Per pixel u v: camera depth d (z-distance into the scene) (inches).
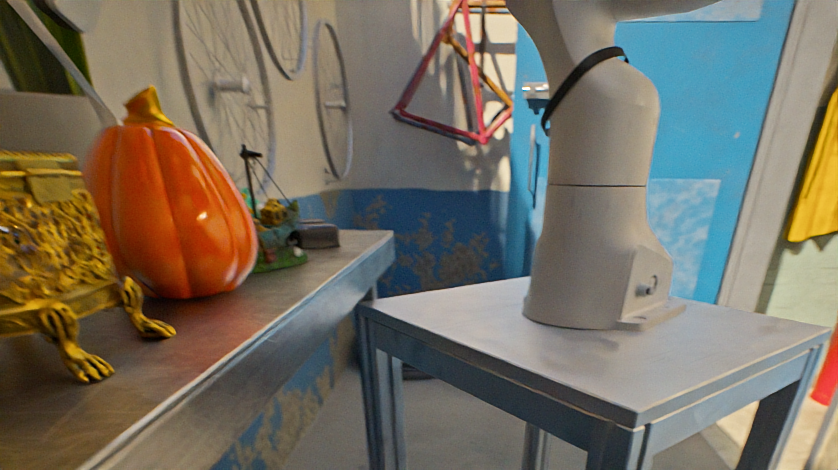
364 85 100.53
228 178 14.20
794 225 85.87
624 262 21.20
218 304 14.42
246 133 59.19
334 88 93.95
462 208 111.24
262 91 58.78
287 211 19.79
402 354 24.66
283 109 70.49
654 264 23.08
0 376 9.33
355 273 21.78
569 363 18.44
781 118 70.19
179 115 45.70
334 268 19.80
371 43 97.20
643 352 19.65
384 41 97.00
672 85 67.55
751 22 63.92
